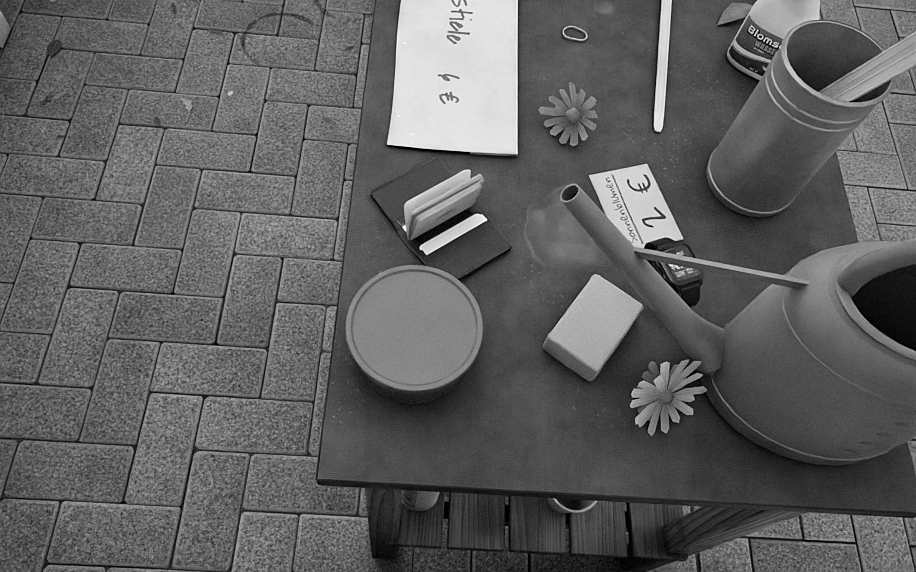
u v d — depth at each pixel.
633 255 0.618
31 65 1.871
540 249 0.821
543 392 0.745
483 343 0.763
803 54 0.776
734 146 0.815
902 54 0.693
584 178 0.871
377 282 0.721
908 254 0.527
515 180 0.861
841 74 0.776
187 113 1.844
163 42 1.942
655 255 0.616
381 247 0.804
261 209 1.737
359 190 0.835
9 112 1.801
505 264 0.808
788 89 0.714
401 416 0.720
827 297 0.584
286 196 1.760
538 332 0.774
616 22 0.993
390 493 0.882
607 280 0.810
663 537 1.238
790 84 0.710
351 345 0.687
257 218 1.726
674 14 1.010
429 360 0.689
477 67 0.928
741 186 0.830
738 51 0.952
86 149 1.770
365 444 0.705
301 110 1.879
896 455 0.747
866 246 0.599
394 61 0.928
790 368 0.624
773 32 0.902
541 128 0.899
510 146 0.873
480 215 0.828
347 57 1.974
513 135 0.881
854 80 0.734
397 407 0.724
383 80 0.912
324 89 1.918
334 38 2.000
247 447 1.484
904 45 0.700
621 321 0.753
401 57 0.929
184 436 1.483
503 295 0.791
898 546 1.507
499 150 0.870
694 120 0.926
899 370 0.564
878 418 0.613
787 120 0.732
